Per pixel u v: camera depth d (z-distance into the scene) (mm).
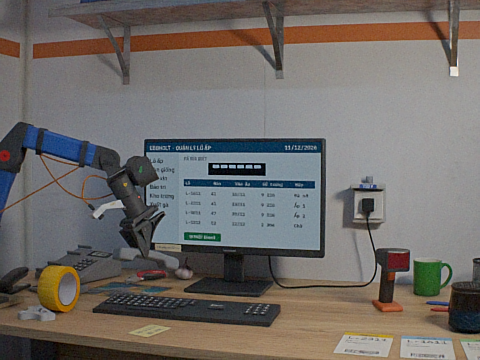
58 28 2114
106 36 2062
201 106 1973
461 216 1760
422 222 1791
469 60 1745
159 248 1797
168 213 1786
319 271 1878
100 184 2078
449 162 1767
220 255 1965
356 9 1783
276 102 1906
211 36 1958
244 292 1645
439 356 1116
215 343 1221
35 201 2152
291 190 1686
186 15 1883
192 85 1980
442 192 1774
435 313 1442
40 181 2144
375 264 1754
